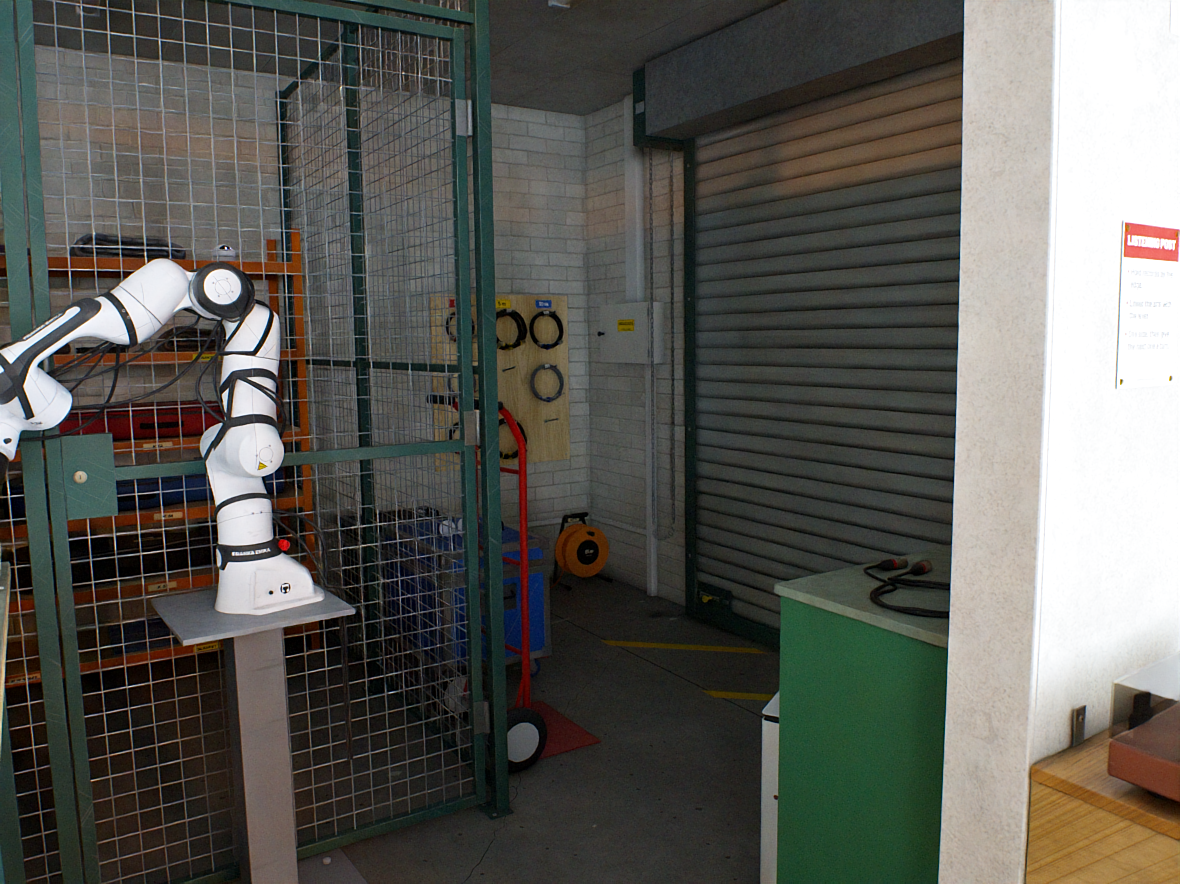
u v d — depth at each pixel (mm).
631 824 2449
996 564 1104
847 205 3337
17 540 3626
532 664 3525
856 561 3419
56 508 1873
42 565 1862
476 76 2300
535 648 3464
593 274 4943
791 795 1558
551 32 3539
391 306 4407
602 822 2461
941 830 1199
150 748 2933
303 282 3886
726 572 4068
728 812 2502
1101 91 1052
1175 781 951
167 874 2065
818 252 3478
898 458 3220
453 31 2260
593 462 5080
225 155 3936
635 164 4458
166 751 2911
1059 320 1040
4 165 1766
